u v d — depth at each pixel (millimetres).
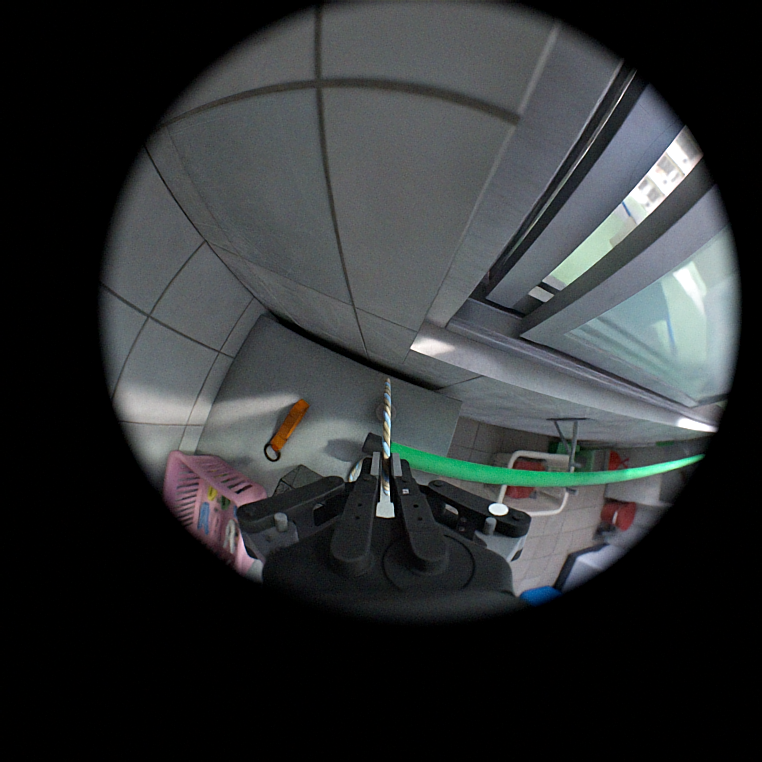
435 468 220
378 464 107
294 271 145
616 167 67
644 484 581
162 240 105
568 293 144
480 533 52
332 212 81
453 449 982
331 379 301
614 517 608
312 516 56
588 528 695
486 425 1075
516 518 52
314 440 250
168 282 127
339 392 294
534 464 889
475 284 143
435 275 95
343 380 304
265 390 266
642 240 75
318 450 244
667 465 226
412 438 280
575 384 220
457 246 76
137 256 80
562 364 208
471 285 145
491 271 231
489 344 218
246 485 165
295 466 222
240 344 287
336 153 54
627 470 233
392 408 277
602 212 93
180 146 50
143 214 73
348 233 89
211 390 225
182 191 90
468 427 1056
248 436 222
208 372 217
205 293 189
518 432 1074
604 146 63
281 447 225
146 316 103
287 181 69
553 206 118
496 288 199
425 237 77
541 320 172
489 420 815
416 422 294
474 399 374
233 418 227
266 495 182
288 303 236
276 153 57
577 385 220
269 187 74
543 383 214
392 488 92
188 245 142
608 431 412
